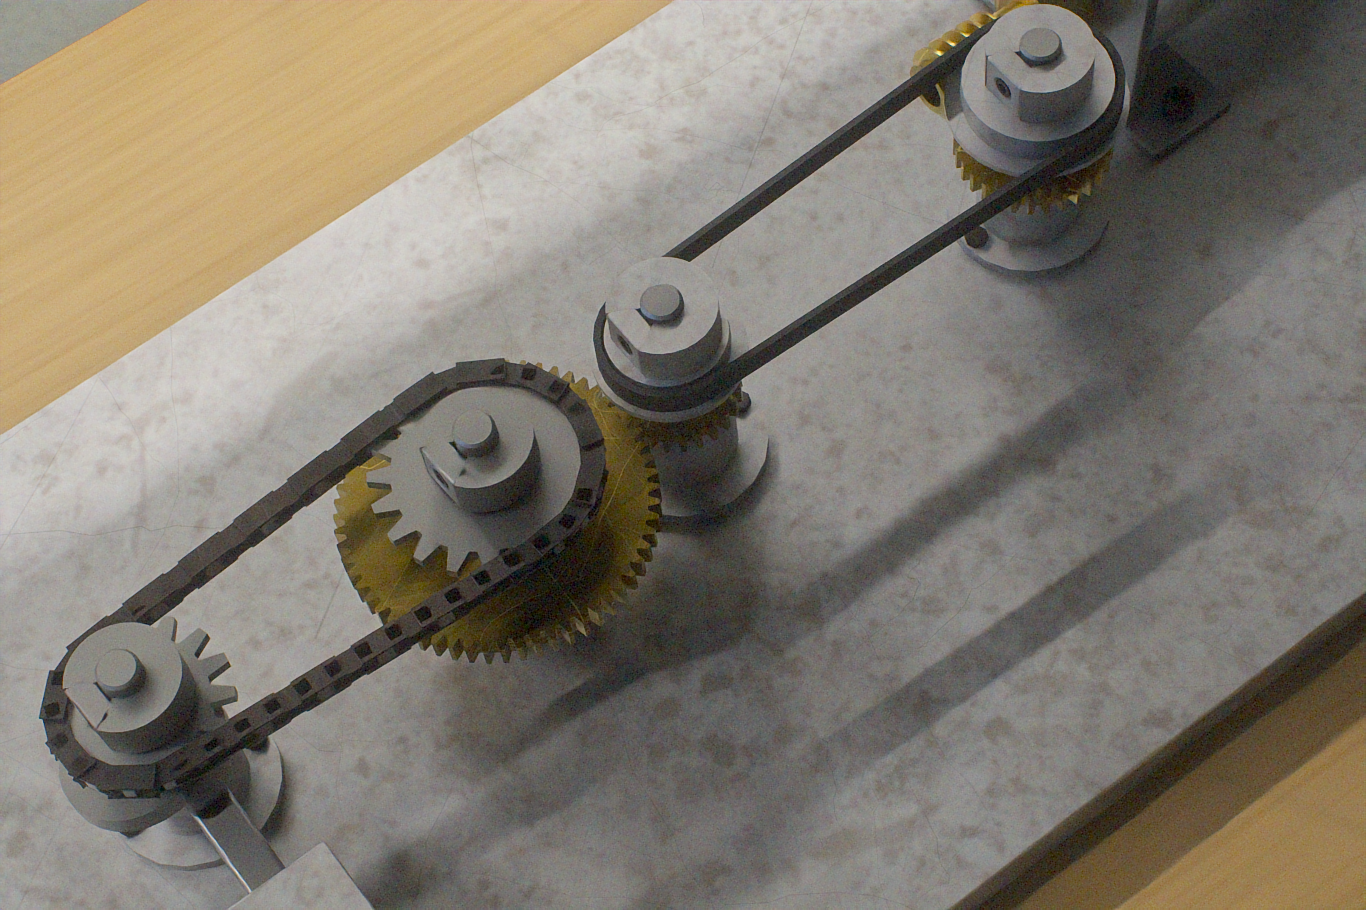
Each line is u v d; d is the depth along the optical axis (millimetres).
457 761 510
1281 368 536
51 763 517
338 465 491
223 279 580
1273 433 530
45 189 594
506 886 498
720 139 572
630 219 565
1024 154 514
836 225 560
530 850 501
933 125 570
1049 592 517
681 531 530
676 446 514
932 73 521
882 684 511
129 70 608
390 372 552
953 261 554
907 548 524
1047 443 532
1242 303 544
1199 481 526
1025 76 505
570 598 493
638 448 506
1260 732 514
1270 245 550
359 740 514
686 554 527
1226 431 531
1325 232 550
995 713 507
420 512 487
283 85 603
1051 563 520
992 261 550
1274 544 519
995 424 535
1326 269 546
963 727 506
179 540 537
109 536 539
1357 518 520
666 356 484
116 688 458
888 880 493
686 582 524
